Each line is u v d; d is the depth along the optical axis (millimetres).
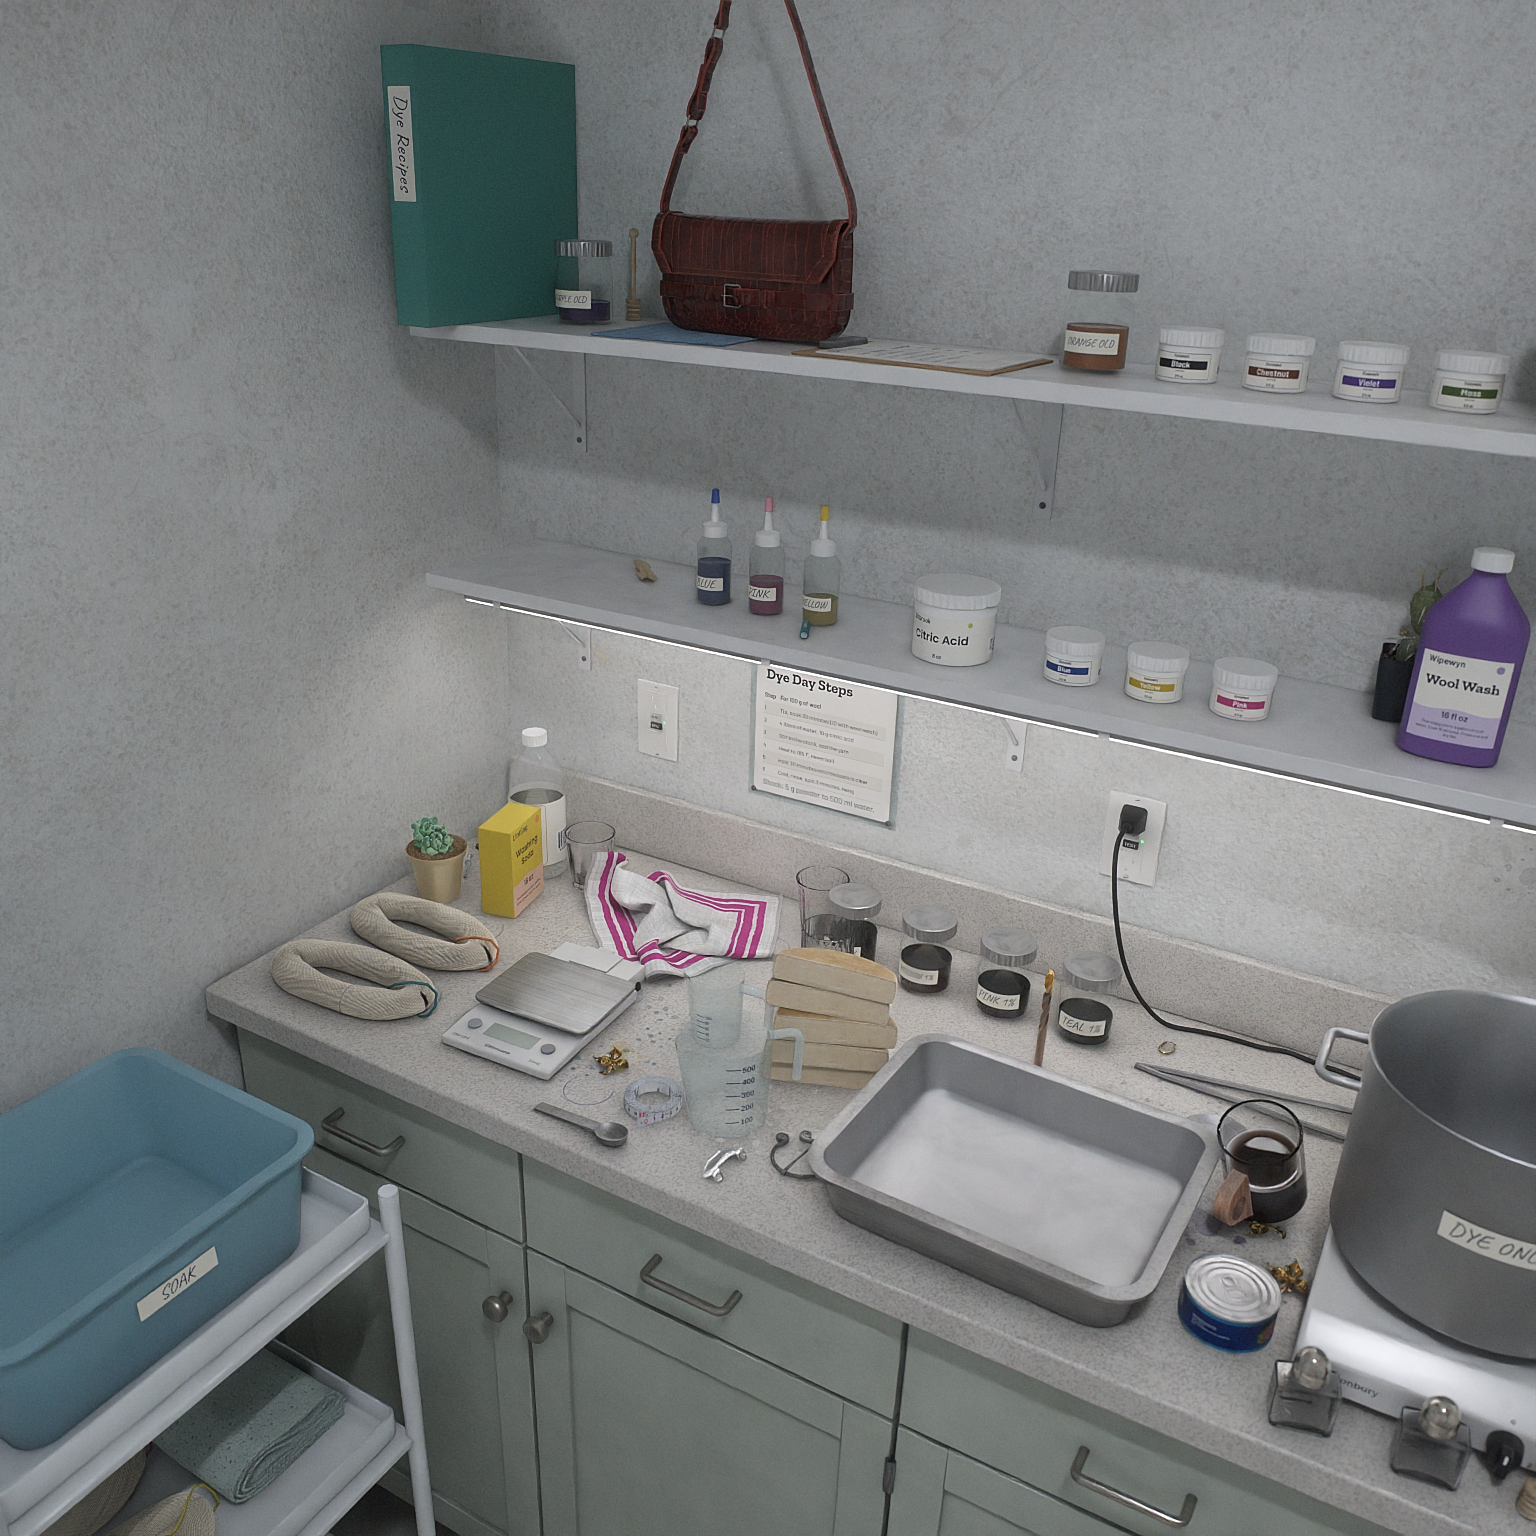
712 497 1651
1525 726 1386
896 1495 1390
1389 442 1378
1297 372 1273
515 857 1831
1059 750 1680
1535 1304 1057
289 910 1808
